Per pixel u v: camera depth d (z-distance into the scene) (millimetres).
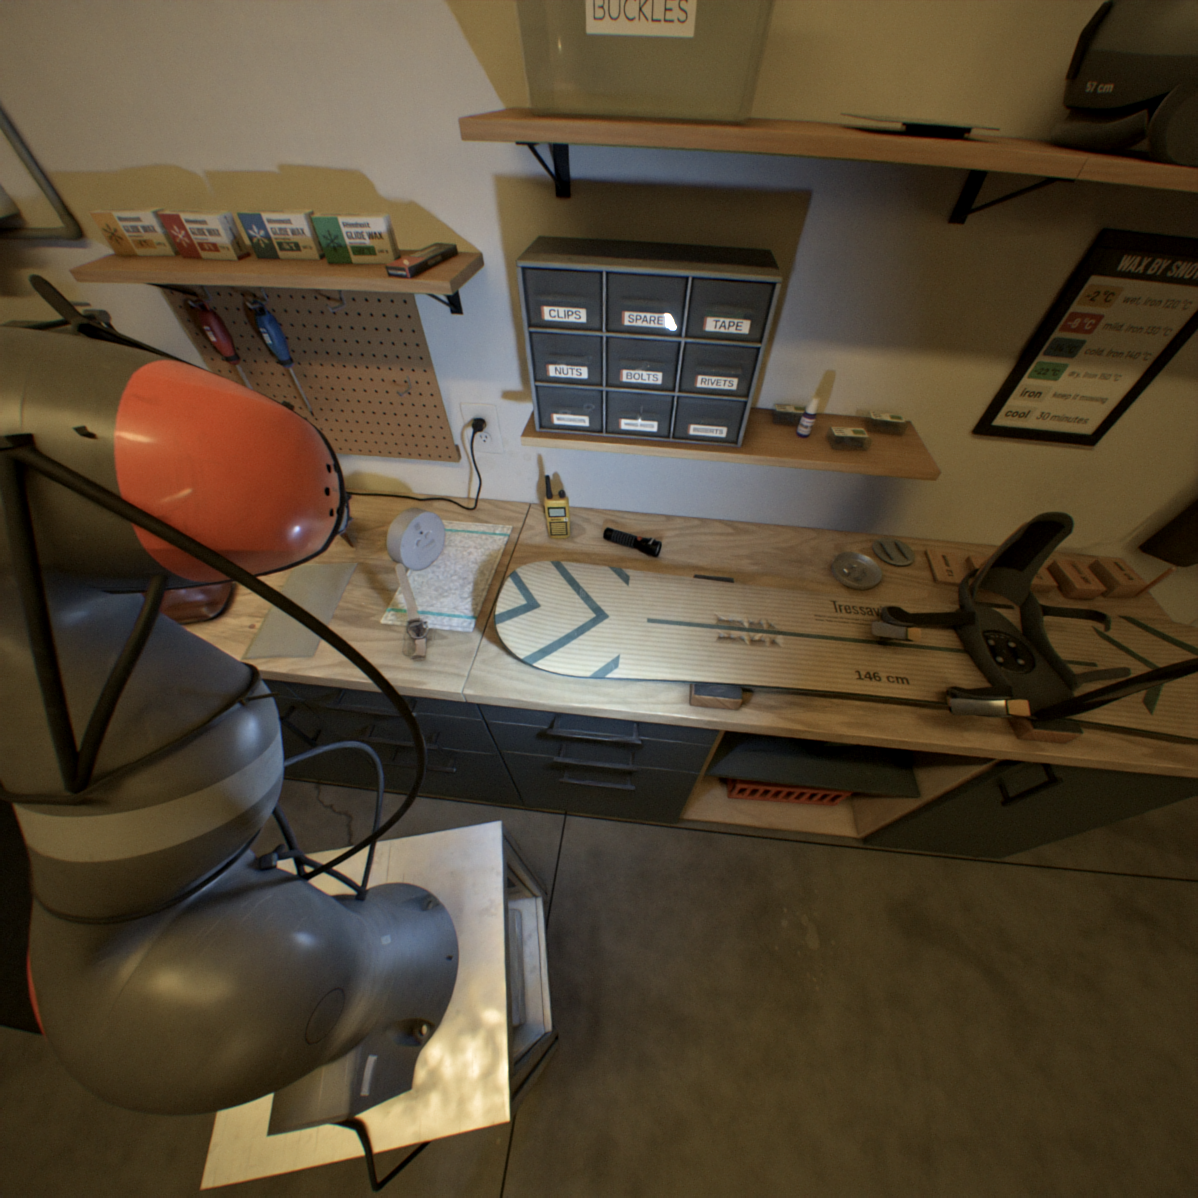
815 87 596
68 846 248
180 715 267
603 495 1166
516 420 1029
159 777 258
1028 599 862
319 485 275
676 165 674
